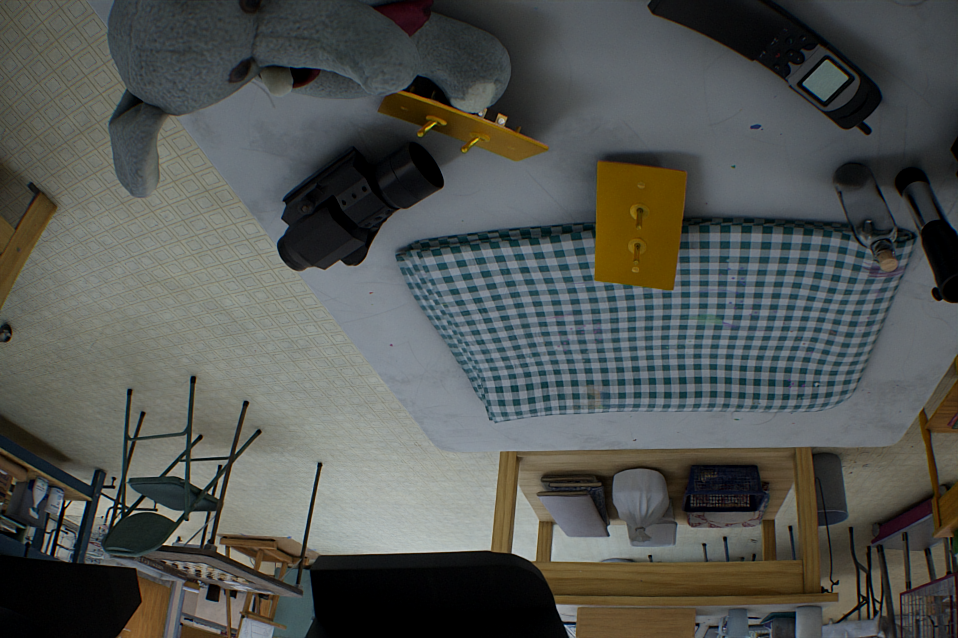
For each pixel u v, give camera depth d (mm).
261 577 2630
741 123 370
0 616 53
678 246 466
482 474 3125
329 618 71
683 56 326
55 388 2608
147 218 1489
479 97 342
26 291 1808
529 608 73
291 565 6012
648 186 431
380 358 762
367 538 4592
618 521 2755
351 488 3543
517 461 2194
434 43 311
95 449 3415
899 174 361
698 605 1764
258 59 207
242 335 2084
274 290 1822
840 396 652
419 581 71
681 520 2662
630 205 449
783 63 290
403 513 3891
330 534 4613
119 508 4468
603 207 457
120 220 1488
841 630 3084
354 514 4034
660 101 369
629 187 436
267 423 2795
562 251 529
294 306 1901
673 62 333
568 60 348
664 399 717
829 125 345
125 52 176
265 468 3383
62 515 4008
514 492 2145
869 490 2776
